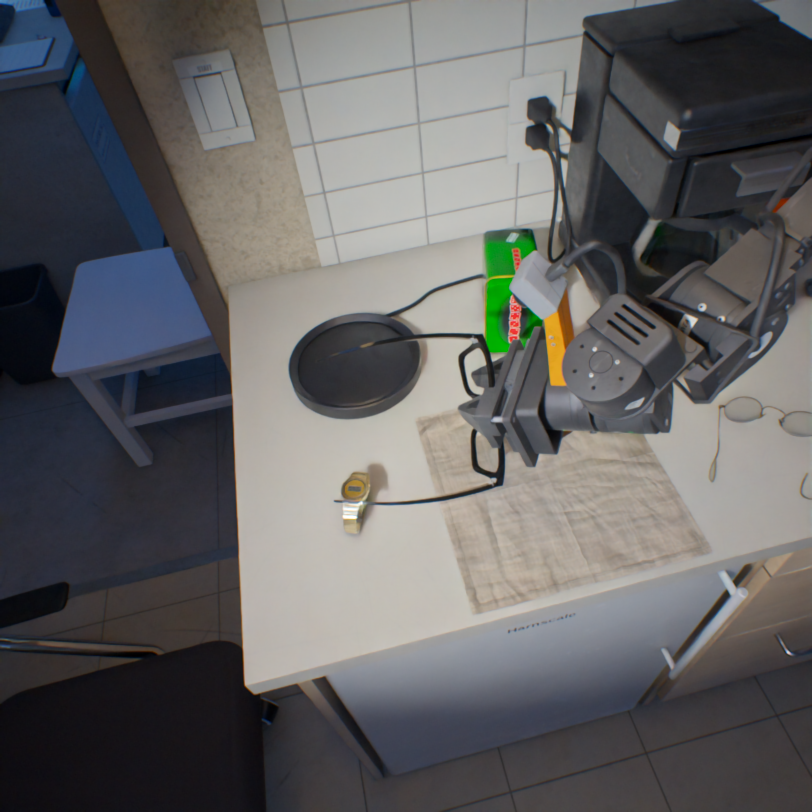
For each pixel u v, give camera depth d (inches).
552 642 32.23
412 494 27.58
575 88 33.84
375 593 24.74
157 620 62.48
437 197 37.01
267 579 25.54
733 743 51.20
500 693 37.76
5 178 73.39
